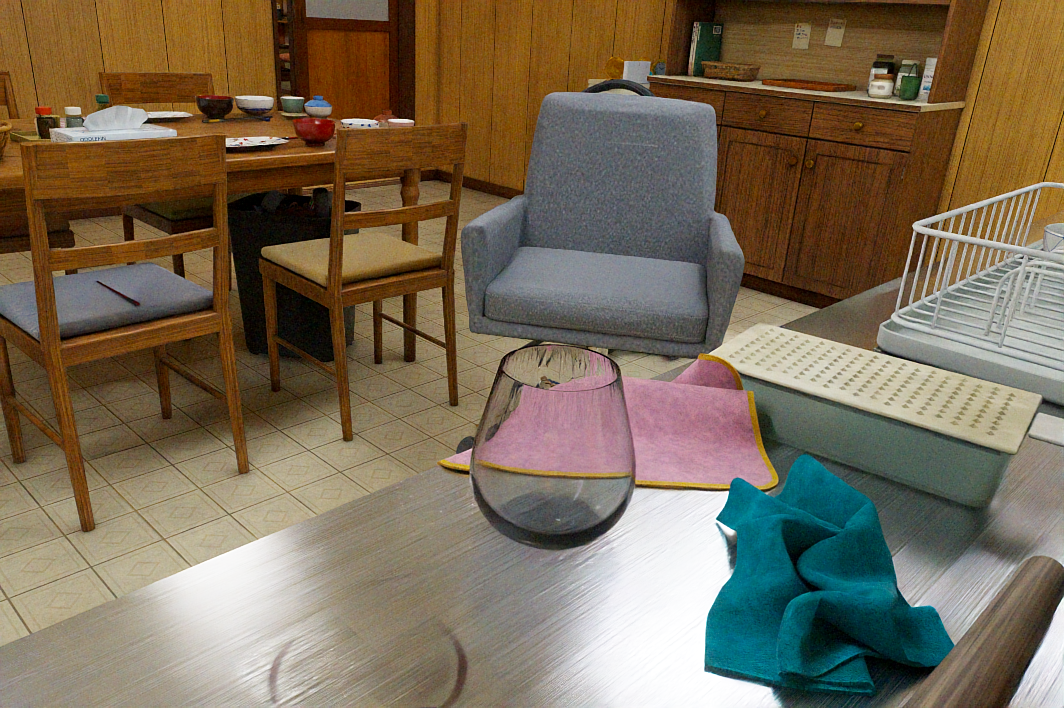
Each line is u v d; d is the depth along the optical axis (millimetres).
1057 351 836
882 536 461
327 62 6615
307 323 2764
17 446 2112
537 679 390
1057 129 3279
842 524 485
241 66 4719
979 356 810
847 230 3478
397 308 3371
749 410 607
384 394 2621
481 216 1939
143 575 1751
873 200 3376
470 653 403
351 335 2947
